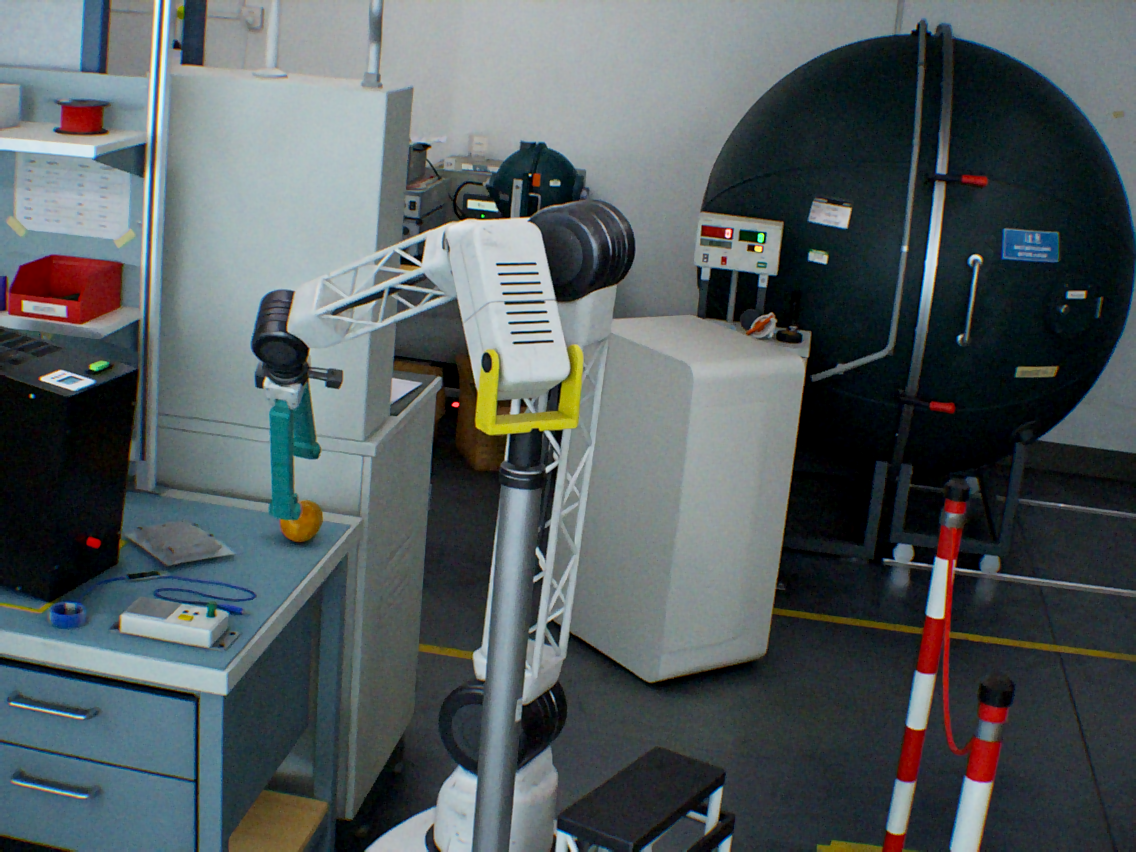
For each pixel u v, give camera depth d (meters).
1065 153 5.103
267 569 2.847
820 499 6.110
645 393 4.317
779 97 5.412
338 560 3.010
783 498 4.448
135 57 6.912
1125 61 6.312
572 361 2.131
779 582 5.234
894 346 5.045
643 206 6.755
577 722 4.164
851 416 5.281
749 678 4.518
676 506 4.249
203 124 3.093
